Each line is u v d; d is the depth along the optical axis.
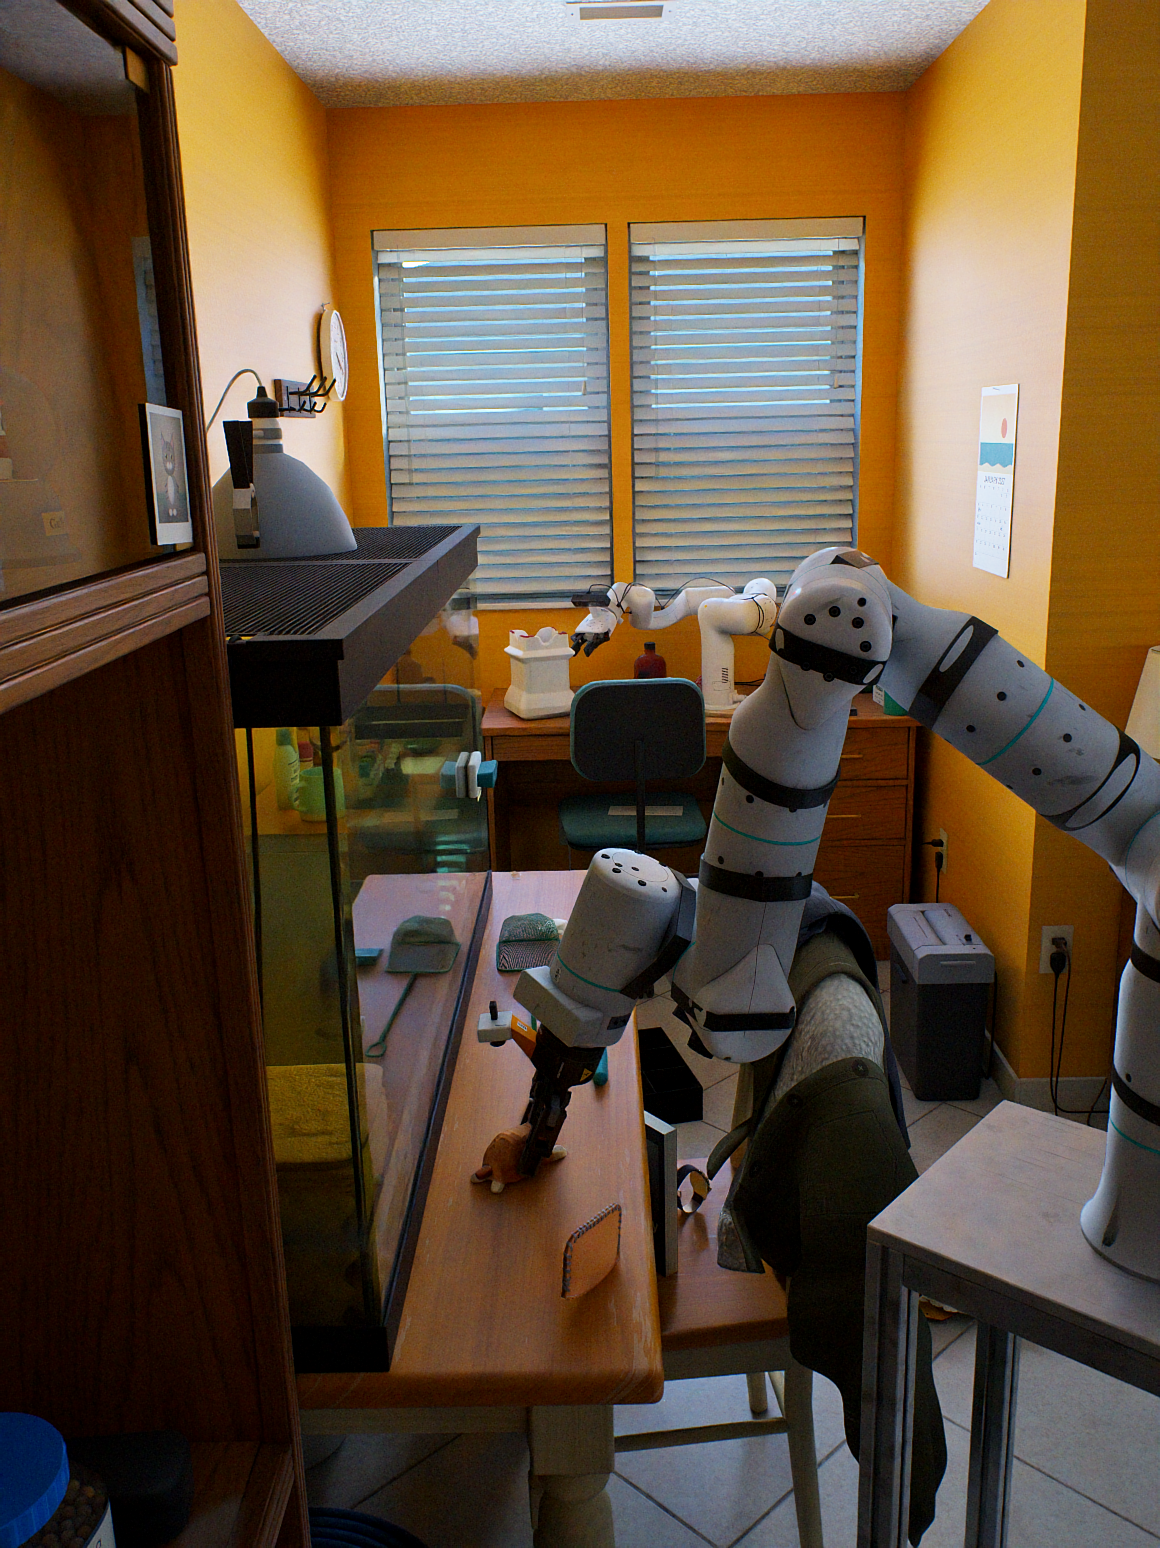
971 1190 1.344
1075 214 2.574
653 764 3.589
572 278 4.077
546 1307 1.233
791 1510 1.948
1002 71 2.990
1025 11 2.825
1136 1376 1.137
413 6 3.002
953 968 3.011
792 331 4.113
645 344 4.099
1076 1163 1.388
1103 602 2.763
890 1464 1.335
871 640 1.102
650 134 3.921
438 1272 1.289
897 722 3.704
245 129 2.985
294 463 1.723
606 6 3.029
